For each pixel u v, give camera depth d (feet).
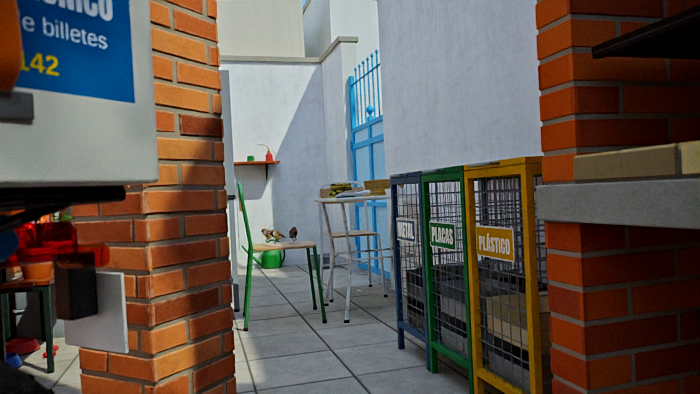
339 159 17.547
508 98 7.950
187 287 4.715
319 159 19.261
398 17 11.971
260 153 18.676
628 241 3.832
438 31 10.079
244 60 18.451
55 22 2.051
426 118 10.799
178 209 4.646
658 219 2.980
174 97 4.655
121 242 4.515
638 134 3.849
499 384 5.450
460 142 9.462
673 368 3.930
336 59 17.275
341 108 16.990
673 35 3.348
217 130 5.111
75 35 2.122
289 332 9.596
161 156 4.506
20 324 9.839
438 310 7.344
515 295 5.972
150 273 4.382
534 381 4.862
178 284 4.618
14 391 2.452
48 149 2.011
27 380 2.526
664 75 3.911
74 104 2.109
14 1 1.823
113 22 2.278
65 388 7.195
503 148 8.148
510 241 5.103
